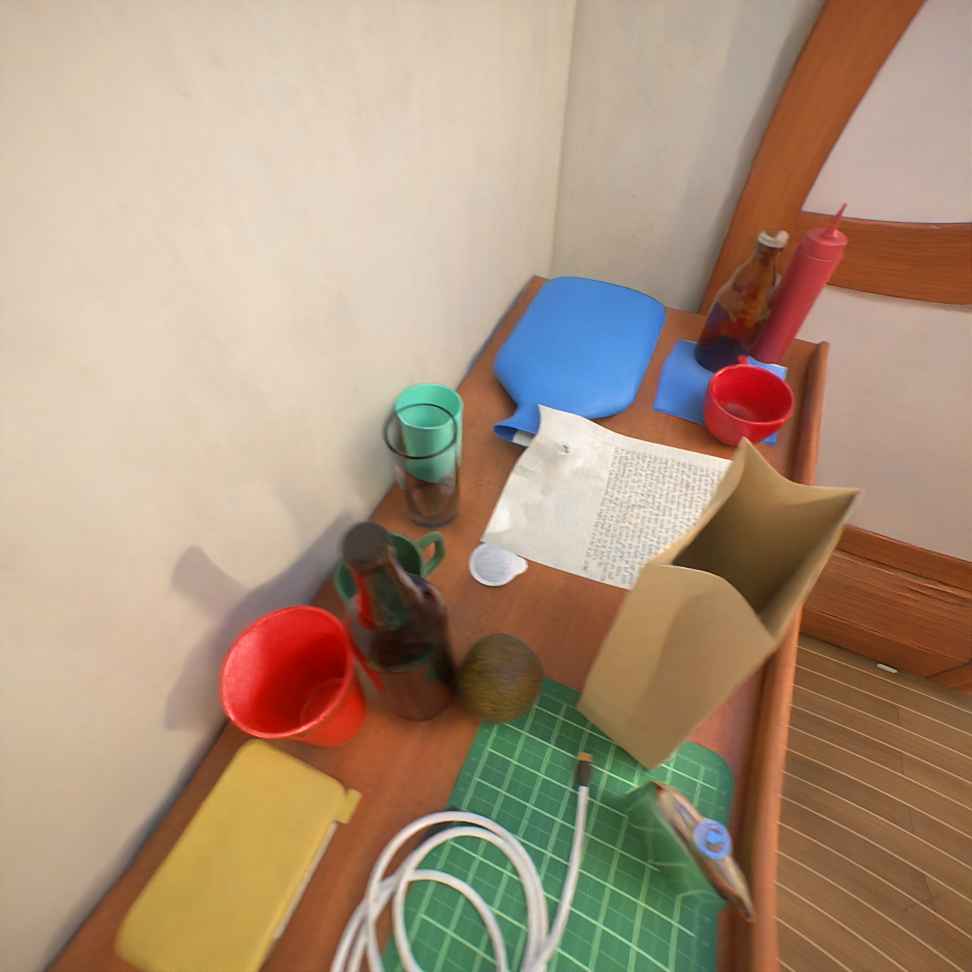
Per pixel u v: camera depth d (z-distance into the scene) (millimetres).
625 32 690
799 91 645
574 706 487
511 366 692
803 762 1312
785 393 635
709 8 652
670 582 278
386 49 391
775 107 662
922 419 887
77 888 398
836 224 618
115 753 374
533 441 619
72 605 303
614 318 733
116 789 388
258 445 404
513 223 739
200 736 459
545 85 681
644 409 709
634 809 400
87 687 332
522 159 693
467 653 448
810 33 618
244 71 296
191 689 427
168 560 359
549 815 437
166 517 345
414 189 484
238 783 407
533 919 393
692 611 292
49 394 255
